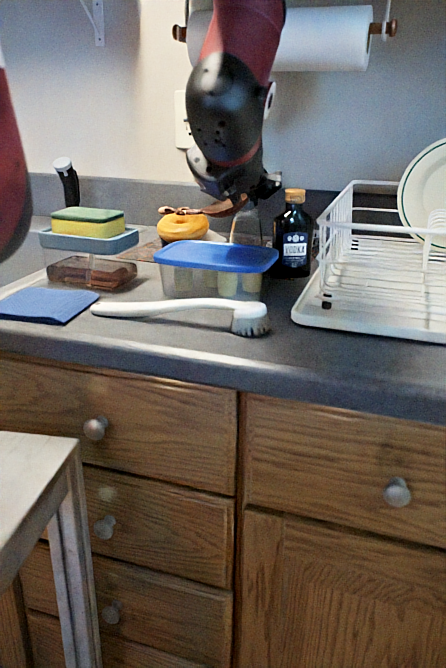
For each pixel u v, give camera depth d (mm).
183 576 820
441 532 653
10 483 646
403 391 591
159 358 670
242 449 722
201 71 629
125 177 1287
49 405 773
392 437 627
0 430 821
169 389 699
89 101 1247
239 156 704
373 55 1042
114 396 731
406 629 723
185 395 695
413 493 645
